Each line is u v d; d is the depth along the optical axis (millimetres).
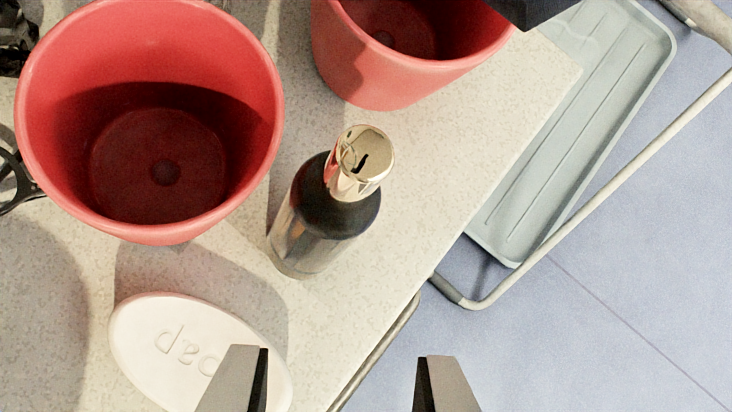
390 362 1305
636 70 1566
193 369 362
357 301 414
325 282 413
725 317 1470
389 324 416
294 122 432
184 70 378
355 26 347
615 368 1393
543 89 474
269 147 324
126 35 347
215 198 403
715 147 1564
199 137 409
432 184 441
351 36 351
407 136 446
